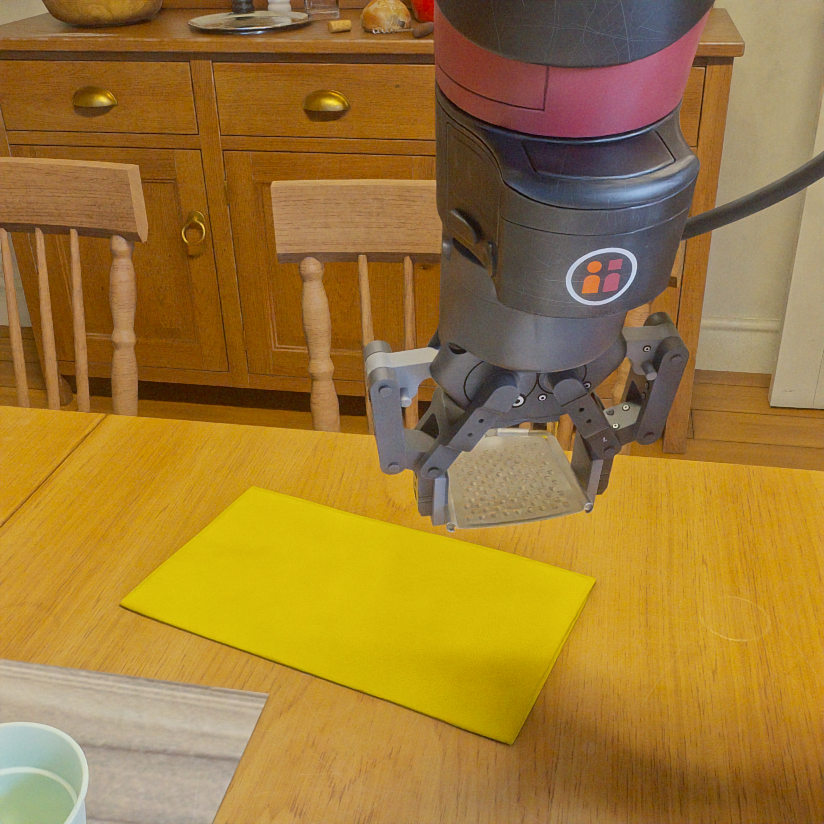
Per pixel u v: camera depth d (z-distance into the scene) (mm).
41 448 880
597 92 292
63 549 748
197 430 901
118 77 2101
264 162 2129
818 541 734
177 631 665
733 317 2572
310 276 1116
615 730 580
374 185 1064
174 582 701
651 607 674
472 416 419
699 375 2617
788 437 2329
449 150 332
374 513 780
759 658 629
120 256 1205
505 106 301
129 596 692
